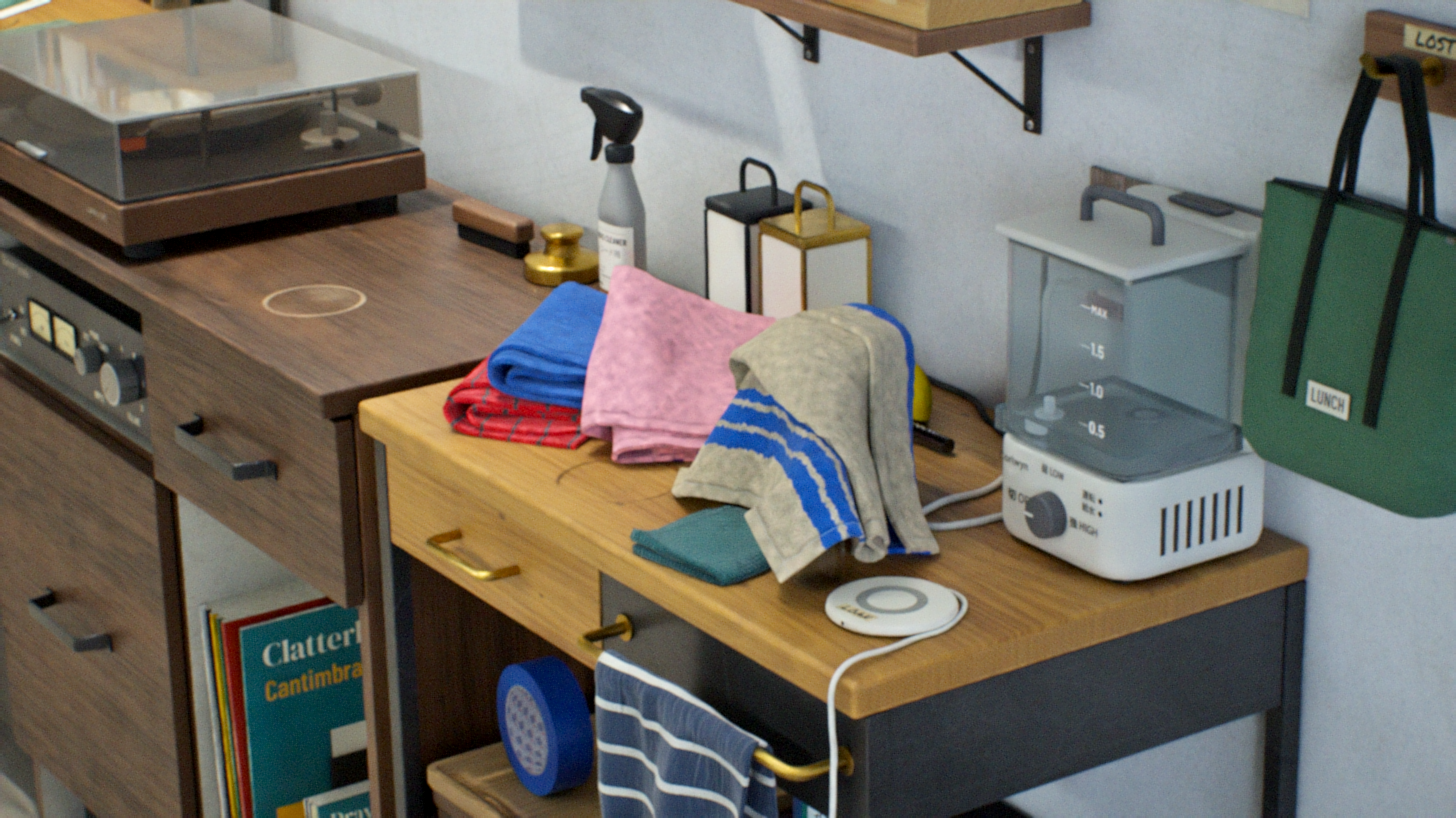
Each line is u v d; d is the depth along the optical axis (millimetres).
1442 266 2162
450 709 2976
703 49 3013
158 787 3372
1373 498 2228
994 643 2284
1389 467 2205
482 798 2854
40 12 3797
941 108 2722
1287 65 2359
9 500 3578
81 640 3398
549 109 3277
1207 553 2396
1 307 3558
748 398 2500
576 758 2810
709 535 2451
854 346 2463
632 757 2430
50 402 3433
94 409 3378
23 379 3506
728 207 2839
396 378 2846
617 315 2696
